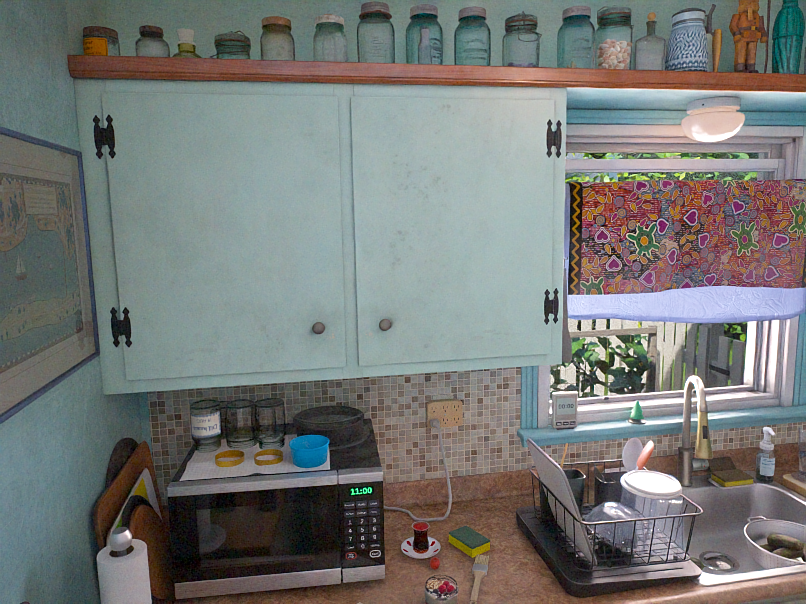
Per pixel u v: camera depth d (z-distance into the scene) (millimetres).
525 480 1992
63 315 1174
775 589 1471
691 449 2000
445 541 1705
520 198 1544
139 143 1362
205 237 1416
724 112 1709
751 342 2236
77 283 1256
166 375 1443
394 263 1507
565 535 1552
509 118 1510
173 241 1404
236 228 1426
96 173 1364
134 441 1635
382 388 1873
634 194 1809
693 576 1484
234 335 1459
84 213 1305
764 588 1470
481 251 1544
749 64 1657
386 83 1439
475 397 1934
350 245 1491
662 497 1549
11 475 973
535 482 1999
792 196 1912
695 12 1591
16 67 1057
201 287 1430
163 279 1411
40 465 1081
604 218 1806
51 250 1130
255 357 1476
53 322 1125
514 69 1480
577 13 1529
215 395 1782
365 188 1468
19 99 1063
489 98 1504
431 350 1556
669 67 1636
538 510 1796
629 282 1846
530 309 1591
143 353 1426
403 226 1498
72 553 1209
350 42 1720
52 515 1122
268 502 1419
